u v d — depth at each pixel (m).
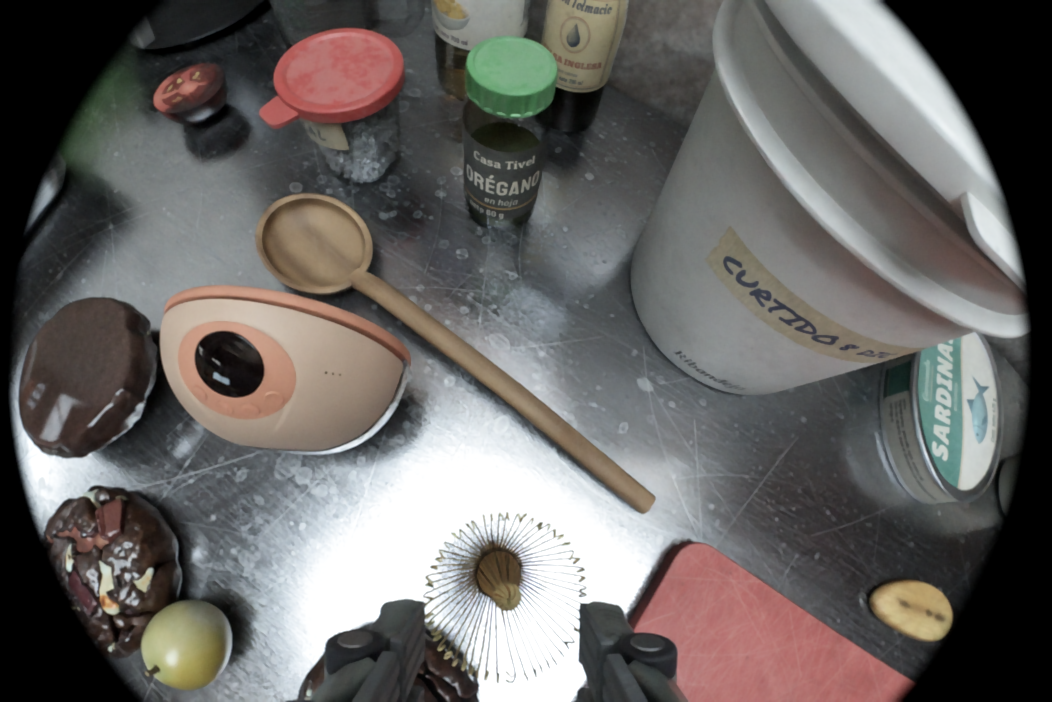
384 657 0.098
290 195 0.286
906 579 0.259
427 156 0.333
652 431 0.282
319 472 0.255
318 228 0.297
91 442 0.209
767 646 0.234
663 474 0.274
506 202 0.285
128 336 0.227
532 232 0.320
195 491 0.243
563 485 0.266
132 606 0.193
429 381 0.278
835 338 0.181
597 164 0.346
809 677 0.230
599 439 0.277
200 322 0.151
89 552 0.194
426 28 0.382
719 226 0.189
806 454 0.287
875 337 0.170
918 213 0.113
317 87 0.249
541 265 0.312
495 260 0.310
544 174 0.338
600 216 0.330
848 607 0.257
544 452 0.271
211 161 0.315
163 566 0.213
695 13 0.293
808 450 0.288
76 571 0.186
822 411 0.298
